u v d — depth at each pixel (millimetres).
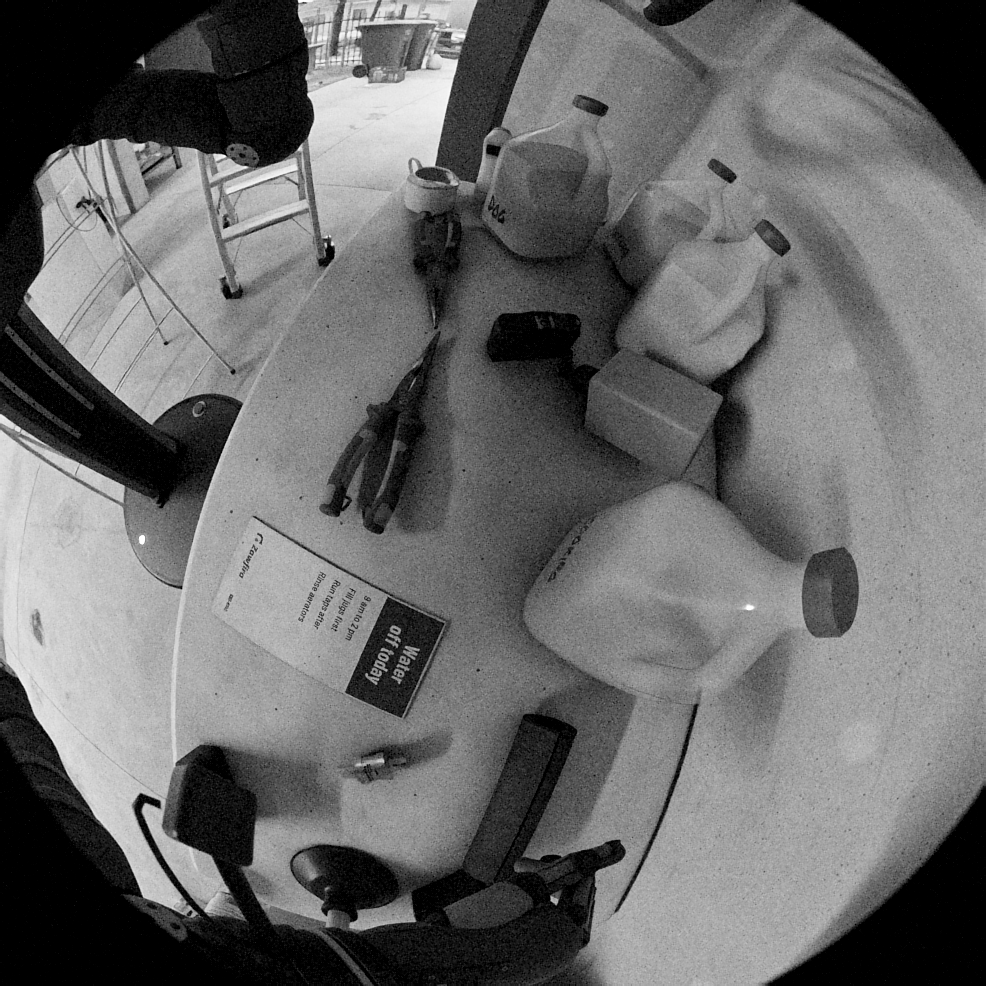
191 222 1095
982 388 87
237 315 1059
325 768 240
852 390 256
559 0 323
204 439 699
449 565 330
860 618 201
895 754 95
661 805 302
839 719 175
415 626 304
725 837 206
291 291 1146
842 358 270
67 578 576
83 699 452
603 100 763
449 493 348
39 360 156
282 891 150
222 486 287
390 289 396
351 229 1306
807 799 153
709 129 533
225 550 273
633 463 414
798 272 333
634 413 333
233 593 263
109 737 457
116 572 694
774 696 263
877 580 194
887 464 206
